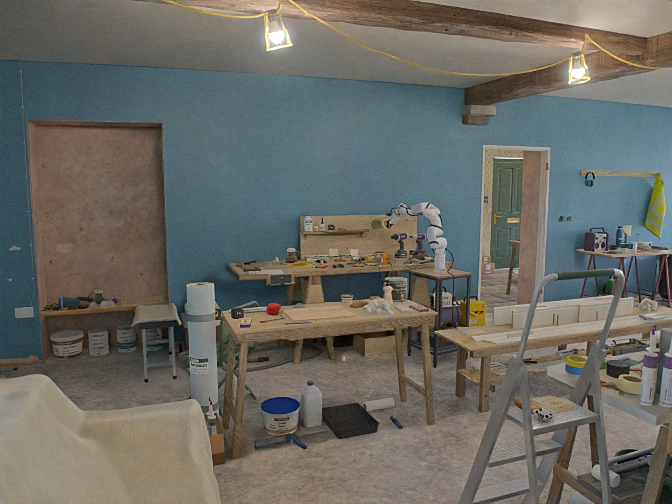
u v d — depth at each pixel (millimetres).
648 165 6976
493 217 9828
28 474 1573
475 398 3999
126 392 4099
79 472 1930
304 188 5367
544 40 3415
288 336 3099
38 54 4176
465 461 3080
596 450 2597
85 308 4842
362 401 3957
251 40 3887
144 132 5141
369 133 5536
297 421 3505
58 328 5084
